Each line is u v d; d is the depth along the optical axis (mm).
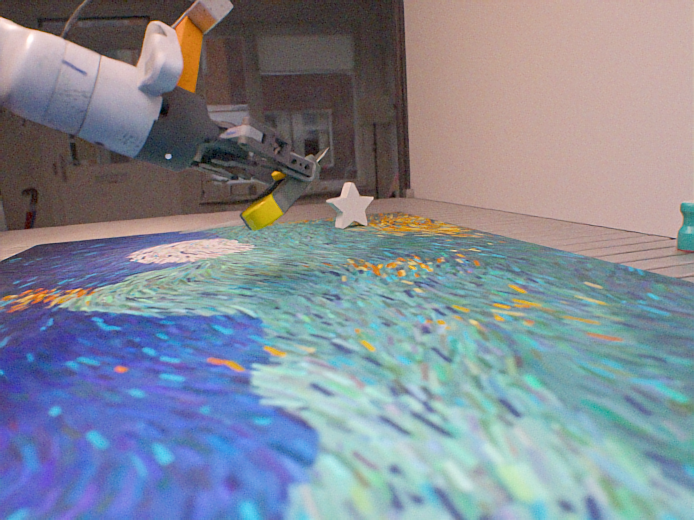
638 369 276
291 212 1301
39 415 263
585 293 428
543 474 192
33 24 3926
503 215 989
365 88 4687
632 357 292
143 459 218
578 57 787
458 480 192
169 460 216
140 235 1008
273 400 268
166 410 263
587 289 440
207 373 308
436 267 563
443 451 212
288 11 4392
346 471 202
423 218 1007
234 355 336
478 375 283
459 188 1236
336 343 347
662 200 665
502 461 202
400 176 1538
